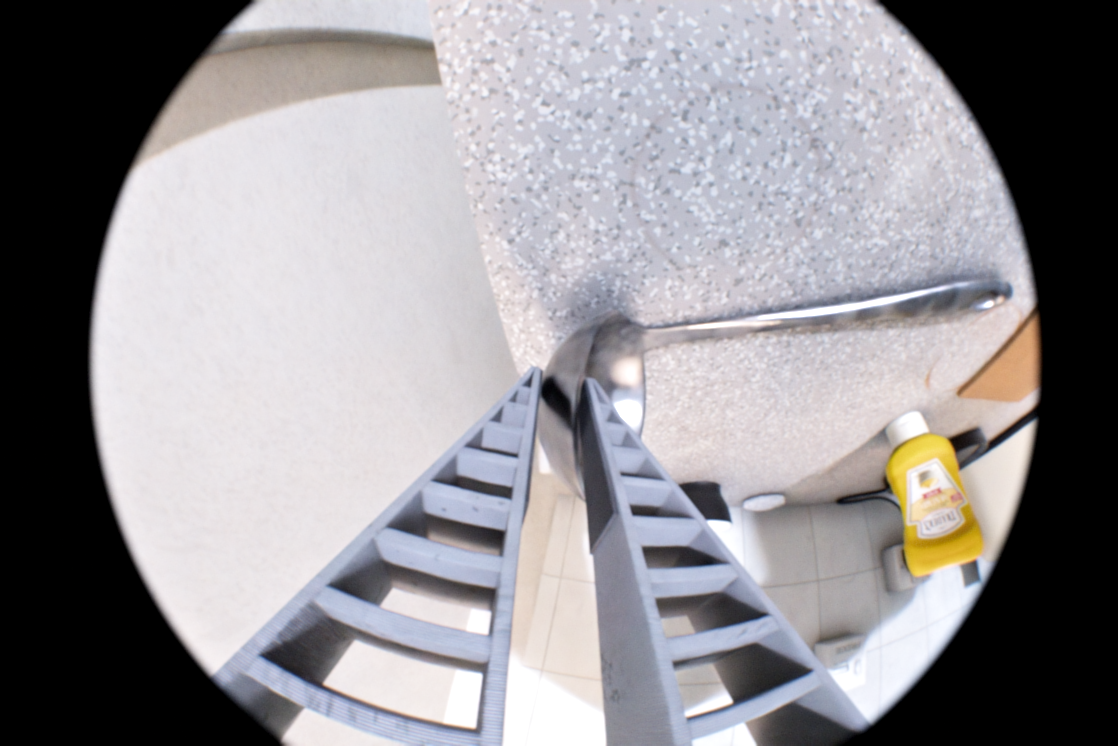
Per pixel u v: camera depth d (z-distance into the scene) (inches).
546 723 8.31
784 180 3.16
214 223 2.42
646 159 3.53
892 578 9.04
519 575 14.80
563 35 2.35
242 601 2.46
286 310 4.30
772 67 2.04
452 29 2.29
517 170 3.98
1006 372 3.01
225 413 3.04
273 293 3.94
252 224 3.16
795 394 6.69
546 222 4.63
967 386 4.24
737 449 9.60
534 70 2.77
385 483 7.59
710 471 11.55
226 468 2.94
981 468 6.04
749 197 3.54
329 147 4.29
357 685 4.40
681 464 11.32
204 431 2.59
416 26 4.43
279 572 3.56
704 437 9.24
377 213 6.37
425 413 9.77
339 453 5.89
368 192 5.86
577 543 15.79
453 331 11.32
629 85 2.77
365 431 6.85
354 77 4.04
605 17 2.09
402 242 7.62
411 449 8.97
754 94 2.41
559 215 4.50
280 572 3.58
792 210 3.45
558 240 4.87
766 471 10.91
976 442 5.29
